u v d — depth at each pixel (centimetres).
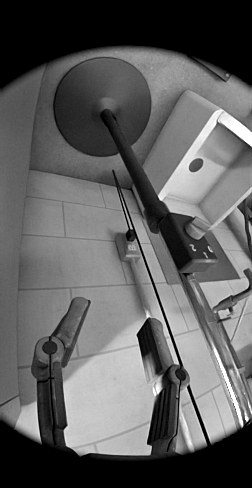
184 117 67.5
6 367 21.1
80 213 77.2
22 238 58.7
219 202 110.4
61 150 77.6
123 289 63.9
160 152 81.1
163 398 9.7
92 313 54.3
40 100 59.1
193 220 26.8
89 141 75.6
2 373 17.5
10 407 19.1
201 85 66.5
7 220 23.2
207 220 117.2
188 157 68.7
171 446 7.3
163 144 79.2
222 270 97.4
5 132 14.8
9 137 17.4
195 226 27.3
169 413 8.4
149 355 12.3
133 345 53.7
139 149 86.8
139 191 39.7
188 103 65.3
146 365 12.3
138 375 49.0
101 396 42.2
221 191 109.1
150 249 82.7
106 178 96.1
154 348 12.0
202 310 25.4
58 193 78.8
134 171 42.4
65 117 65.4
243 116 81.6
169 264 81.6
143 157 91.0
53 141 73.4
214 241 112.7
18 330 43.3
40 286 52.3
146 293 67.1
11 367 26.6
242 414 18.1
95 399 41.3
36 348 8.6
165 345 12.3
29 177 77.1
